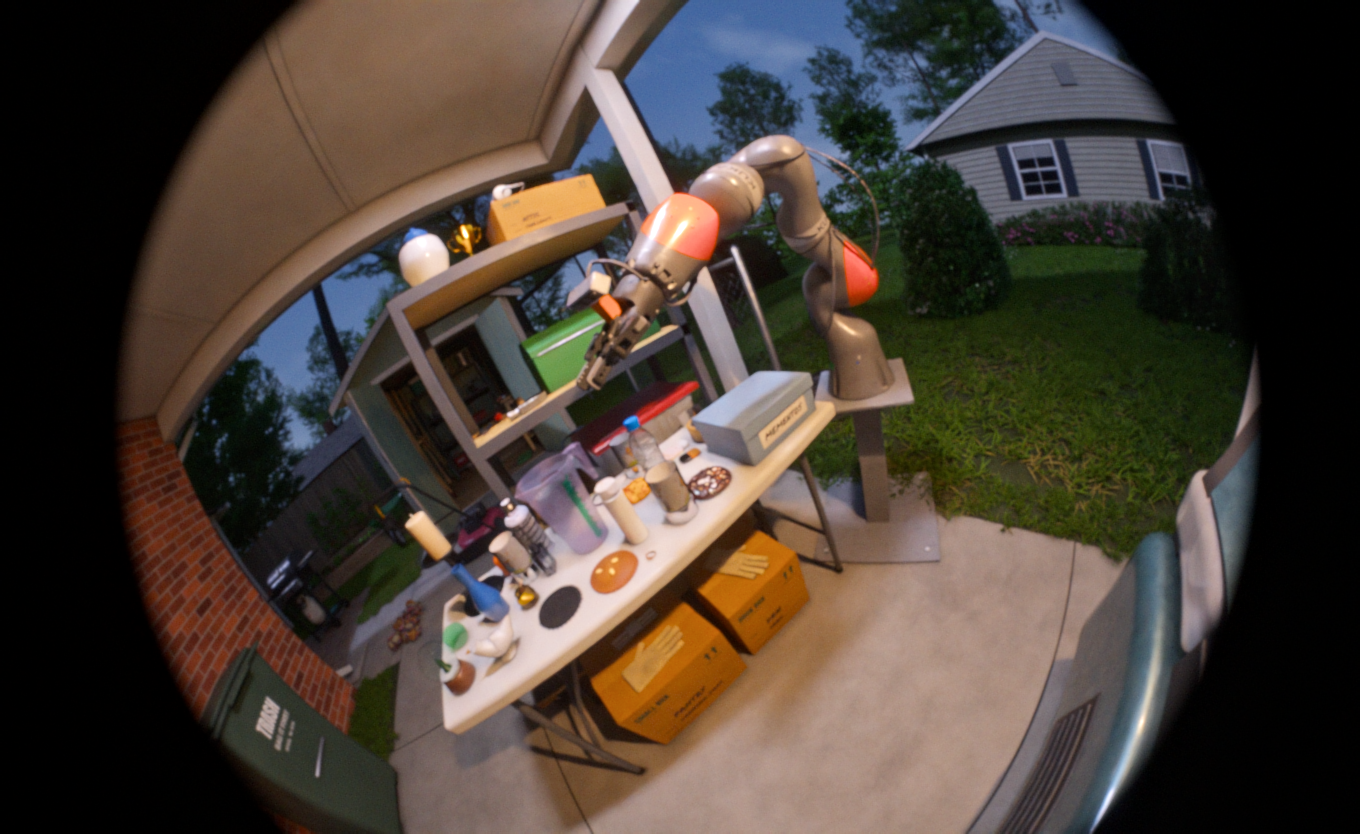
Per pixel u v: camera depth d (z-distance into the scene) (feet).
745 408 2.591
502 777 2.232
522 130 4.494
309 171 1.656
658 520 2.378
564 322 3.277
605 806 1.884
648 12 2.067
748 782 1.890
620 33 2.369
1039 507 2.663
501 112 3.612
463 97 2.714
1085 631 0.864
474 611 2.063
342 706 2.843
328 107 1.063
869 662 2.541
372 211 3.526
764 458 2.508
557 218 2.802
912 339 8.448
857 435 3.556
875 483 3.768
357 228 3.426
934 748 1.413
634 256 1.448
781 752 2.079
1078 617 1.356
